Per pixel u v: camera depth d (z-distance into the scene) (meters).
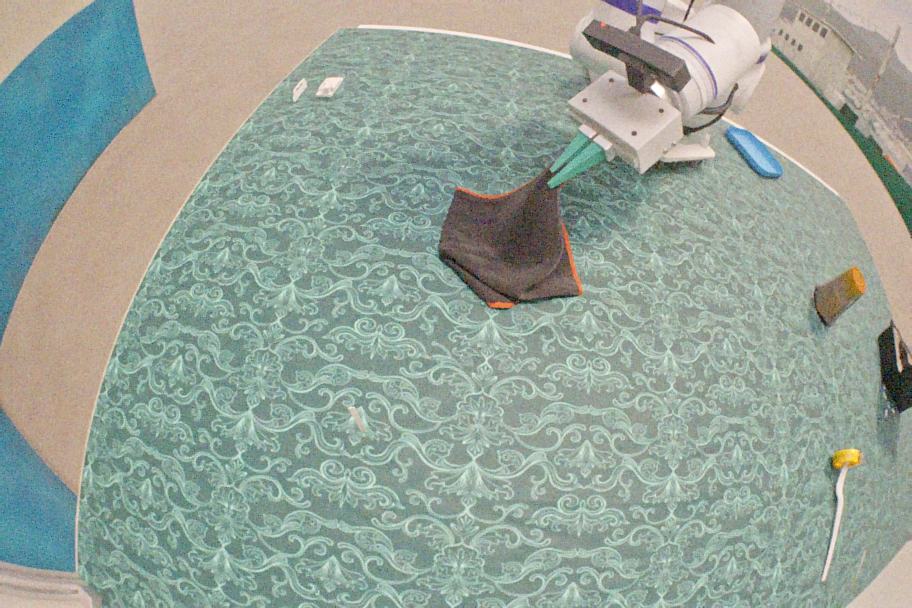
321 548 0.288
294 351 0.380
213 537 0.267
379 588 0.277
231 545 0.268
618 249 0.506
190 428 0.318
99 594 0.167
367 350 0.393
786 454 0.377
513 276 0.440
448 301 0.433
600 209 0.540
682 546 0.316
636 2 0.367
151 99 1.945
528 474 0.350
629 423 0.386
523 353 0.413
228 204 0.466
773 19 0.333
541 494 0.341
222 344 0.370
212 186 0.480
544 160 0.578
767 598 0.264
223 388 0.347
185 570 0.238
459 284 0.445
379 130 0.570
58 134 1.080
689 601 0.278
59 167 1.198
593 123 0.369
